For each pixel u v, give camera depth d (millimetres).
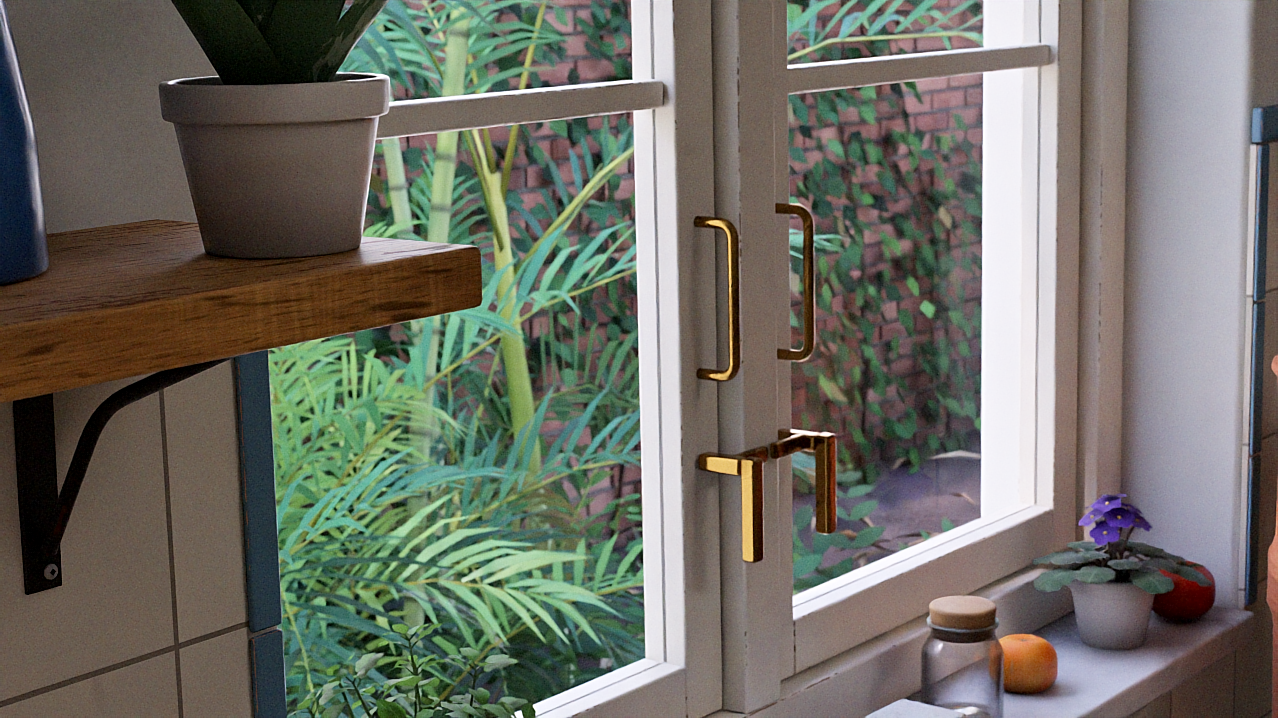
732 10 1723
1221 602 2284
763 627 1827
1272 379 2272
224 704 1182
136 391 1009
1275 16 2211
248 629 1191
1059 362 2244
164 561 1141
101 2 1086
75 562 1096
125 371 840
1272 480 2297
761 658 1829
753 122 1751
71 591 1096
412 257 959
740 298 1761
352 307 930
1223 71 2196
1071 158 2224
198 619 1162
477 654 1419
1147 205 2267
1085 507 2301
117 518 1114
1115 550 2152
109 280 905
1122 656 2127
